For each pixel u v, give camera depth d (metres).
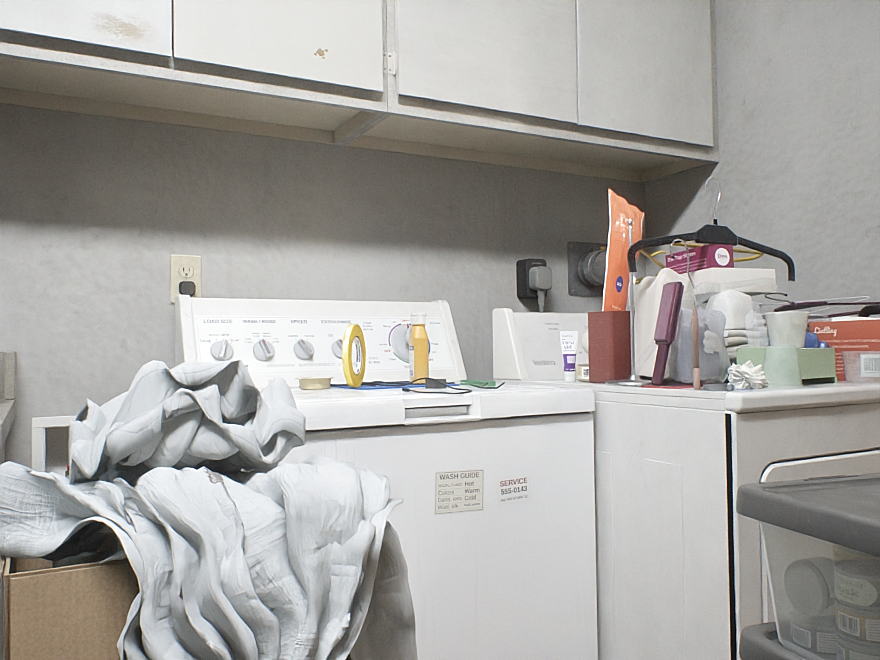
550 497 1.402
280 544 0.815
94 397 1.661
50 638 0.731
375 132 1.955
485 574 1.330
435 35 1.721
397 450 1.254
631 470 1.390
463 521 1.311
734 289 1.544
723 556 1.203
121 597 0.768
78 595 0.751
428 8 1.714
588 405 1.438
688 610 1.268
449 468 1.301
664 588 1.315
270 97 1.674
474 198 2.146
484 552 1.330
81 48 1.386
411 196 2.050
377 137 1.997
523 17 1.841
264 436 0.906
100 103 1.676
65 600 0.745
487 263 2.161
